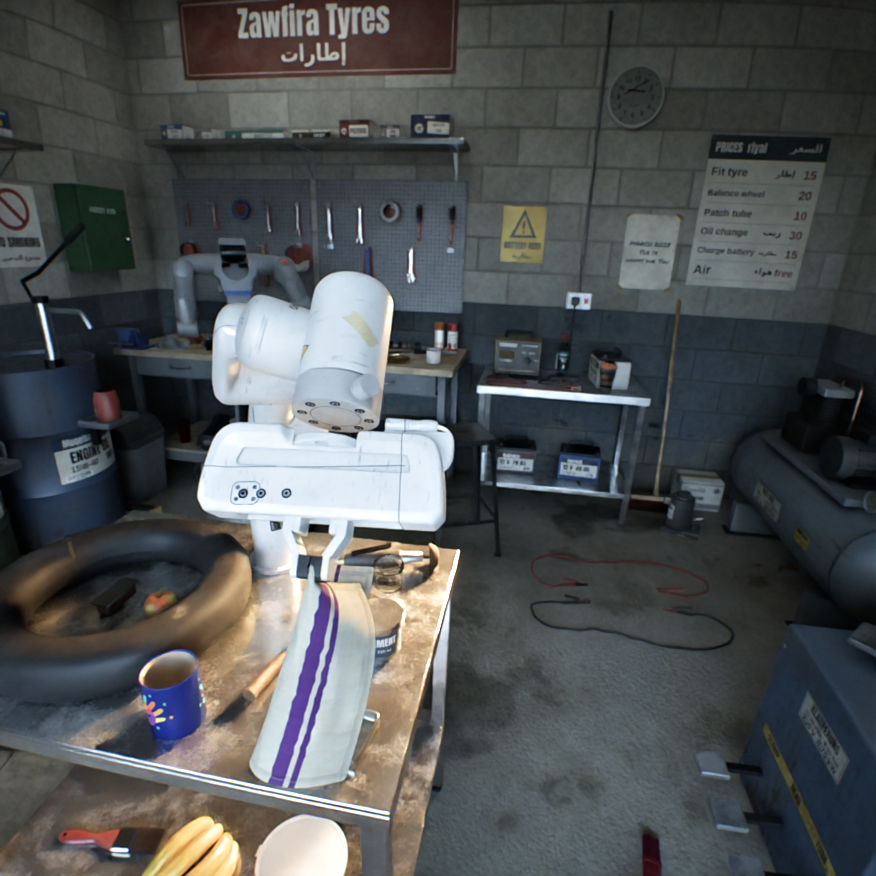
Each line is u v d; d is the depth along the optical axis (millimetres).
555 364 3388
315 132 2950
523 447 3245
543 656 2082
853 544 1950
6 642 802
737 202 2890
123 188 3262
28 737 750
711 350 3195
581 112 2870
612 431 3480
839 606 2037
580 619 2302
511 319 3334
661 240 3028
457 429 2678
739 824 1302
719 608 2398
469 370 3497
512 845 1399
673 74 2736
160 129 3275
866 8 2479
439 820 1457
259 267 2507
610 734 1744
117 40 3077
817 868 1146
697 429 3380
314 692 404
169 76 3154
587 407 3452
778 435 2788
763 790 1432
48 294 2819
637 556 2801
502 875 1328
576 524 3114
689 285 3088
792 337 3091
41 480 2326
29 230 2665
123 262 3136
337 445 418
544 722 1783
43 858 1047
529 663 2044
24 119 2567
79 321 3038
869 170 2733
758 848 1401
